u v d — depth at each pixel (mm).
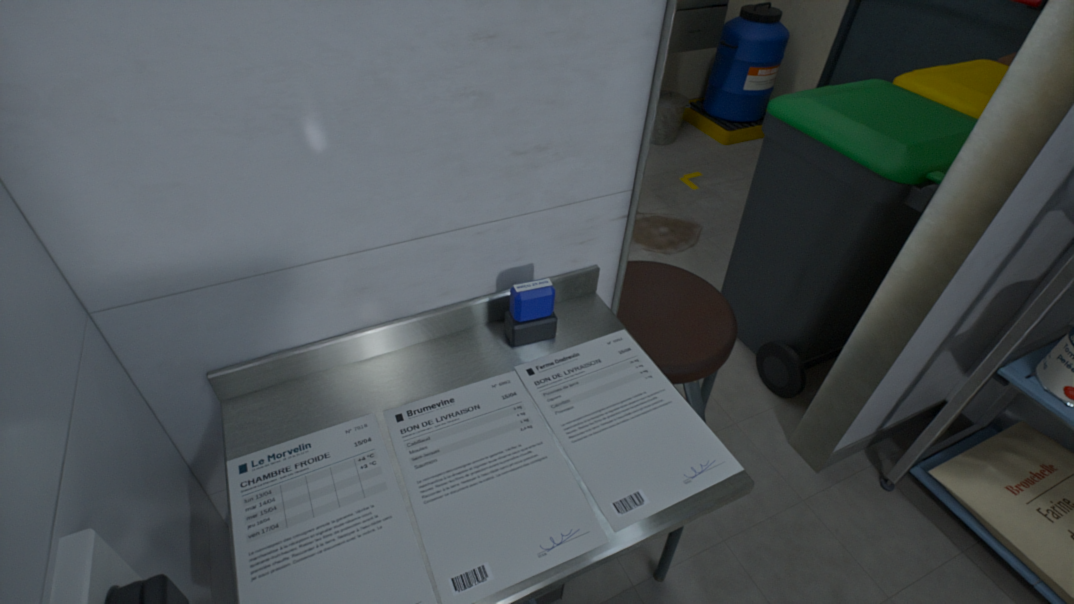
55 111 383
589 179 624
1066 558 1315
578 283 710
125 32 373
